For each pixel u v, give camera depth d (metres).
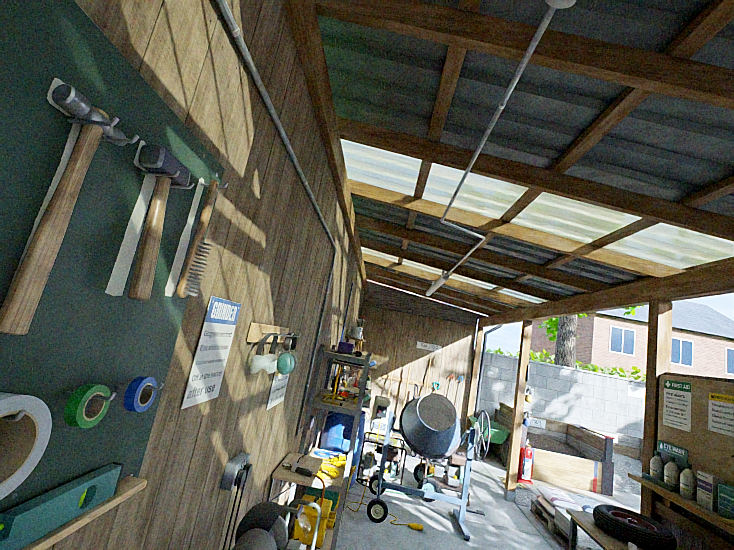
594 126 1.549
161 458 0.868
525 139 1.826
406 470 4.829
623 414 6.825
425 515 3.617
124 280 0.614
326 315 3.007
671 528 2.186
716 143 1.490
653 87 1.162
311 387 2.893
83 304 0.539
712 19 1.019
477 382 7.040
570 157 1.781
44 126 0.437
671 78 1.138
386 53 1.584
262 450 1.762
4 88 0.388
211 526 1.271
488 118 1.760
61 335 0.511
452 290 5.842
